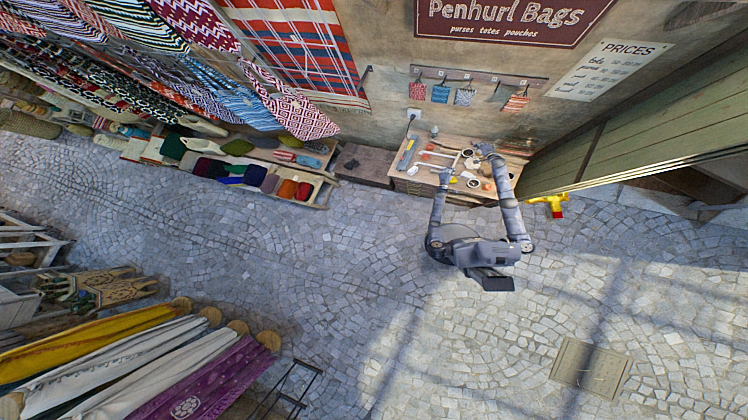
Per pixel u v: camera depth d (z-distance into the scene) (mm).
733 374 1545
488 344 1854
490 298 1899
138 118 2340
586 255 1816
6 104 3664
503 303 1875
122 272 2524
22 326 2231
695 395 1566
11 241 2819
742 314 1585
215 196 2596
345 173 1876
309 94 1338
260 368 1861
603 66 669
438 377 1883
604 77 705
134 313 2021
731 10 389
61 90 1676
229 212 2526
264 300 2283
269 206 2442
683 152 525
